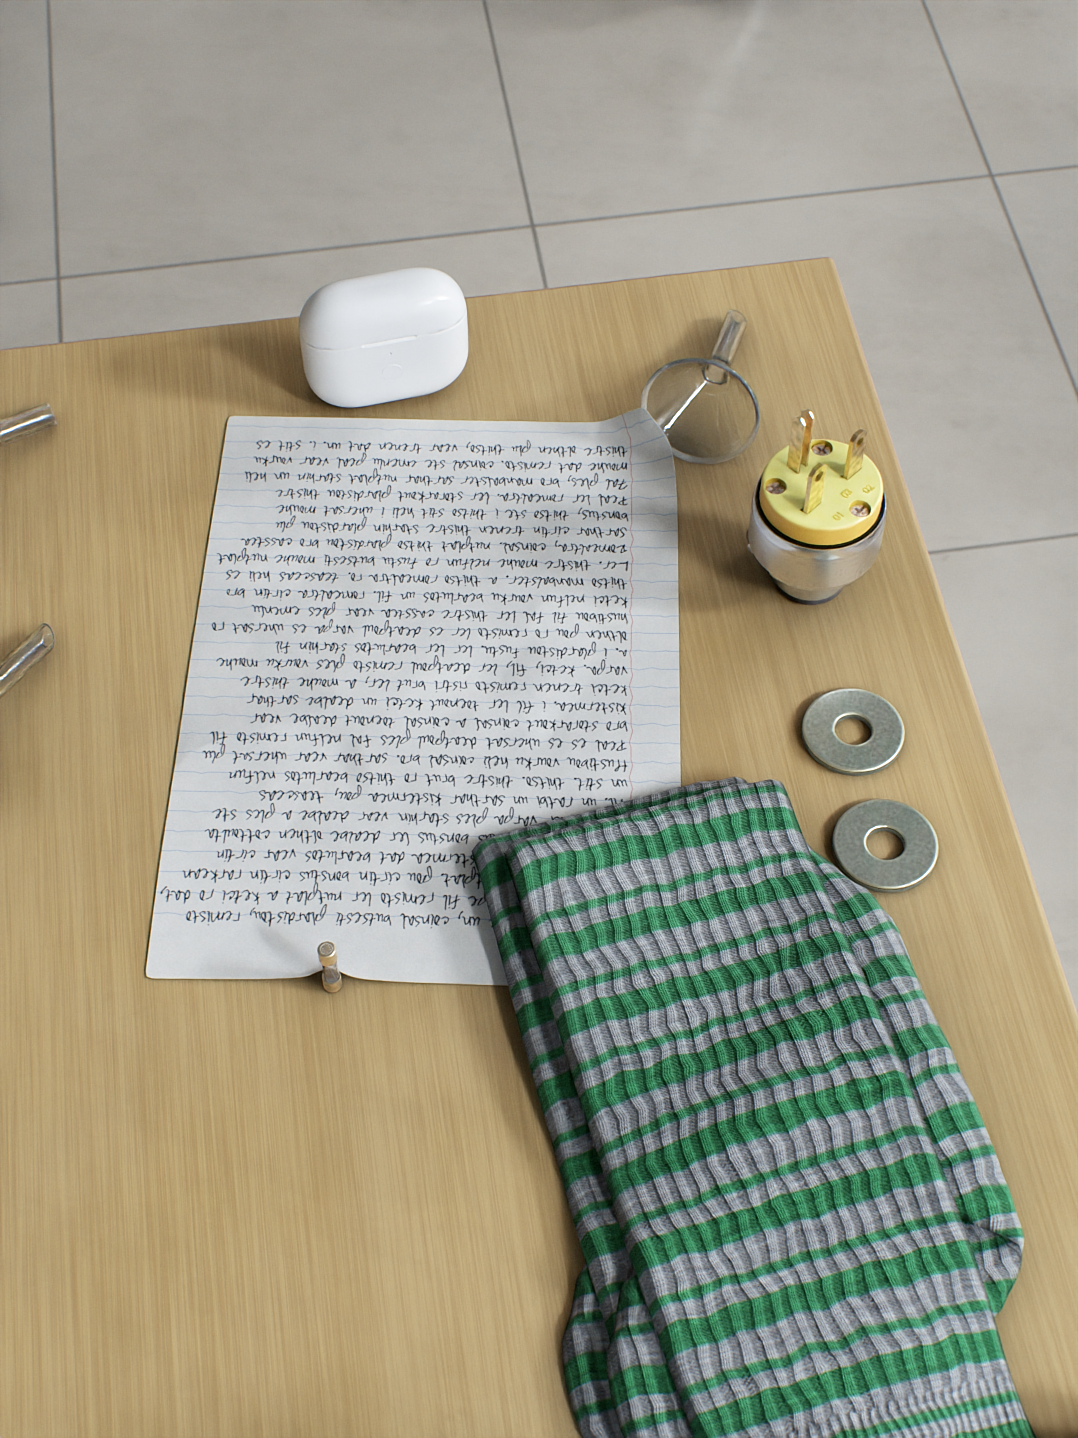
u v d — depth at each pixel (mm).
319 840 627
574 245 1843
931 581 679
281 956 606
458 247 1843
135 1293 552
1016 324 1787
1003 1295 542
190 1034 593
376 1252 558
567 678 659
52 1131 578
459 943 608
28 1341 546
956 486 1689
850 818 627
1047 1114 578
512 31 2002
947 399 1740
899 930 610
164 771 642
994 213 1861
